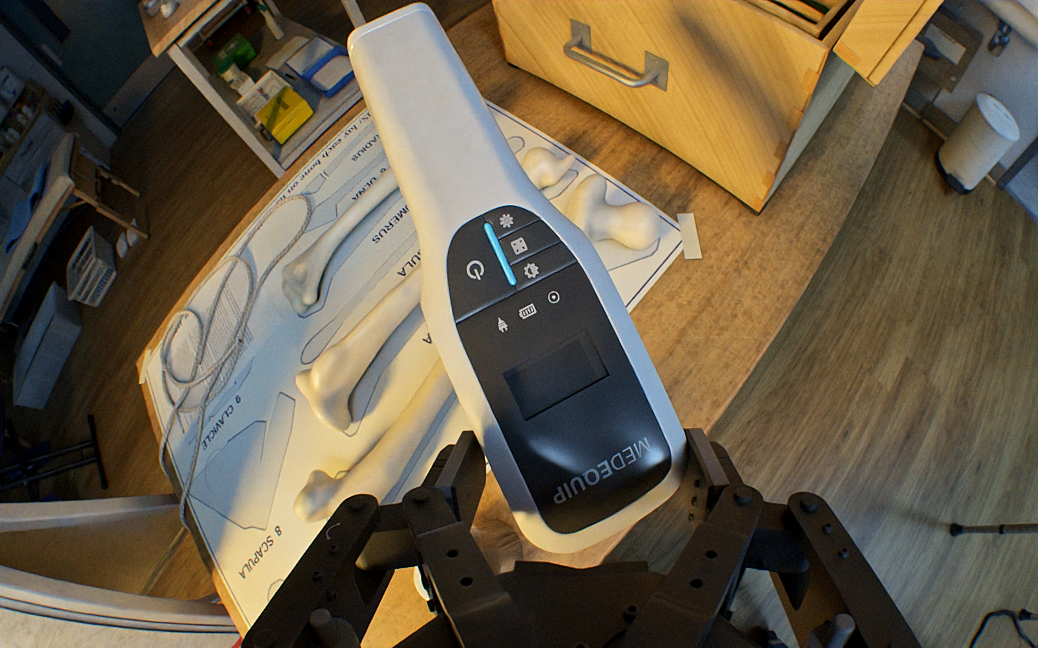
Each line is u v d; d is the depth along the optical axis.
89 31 1.865
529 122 0.499
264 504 0.397
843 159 0.414
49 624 0.198
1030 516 0.751
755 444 1.061
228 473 0.416
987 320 0.996
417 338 0.427
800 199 0.407
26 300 2.202
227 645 0.424
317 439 0.410
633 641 0.060
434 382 0.377
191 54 1.770
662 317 0.392
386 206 0.492
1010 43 0.715
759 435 1.067
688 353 0.377
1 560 0.205
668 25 0.312
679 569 0.076
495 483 0.370
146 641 0.309
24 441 1.564
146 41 2.374
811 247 0.388
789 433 1.051
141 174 2.184
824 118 0.428
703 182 0.432
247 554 0.381
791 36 0.233
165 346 0.501
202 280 0.515
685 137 0.409
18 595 0.168
